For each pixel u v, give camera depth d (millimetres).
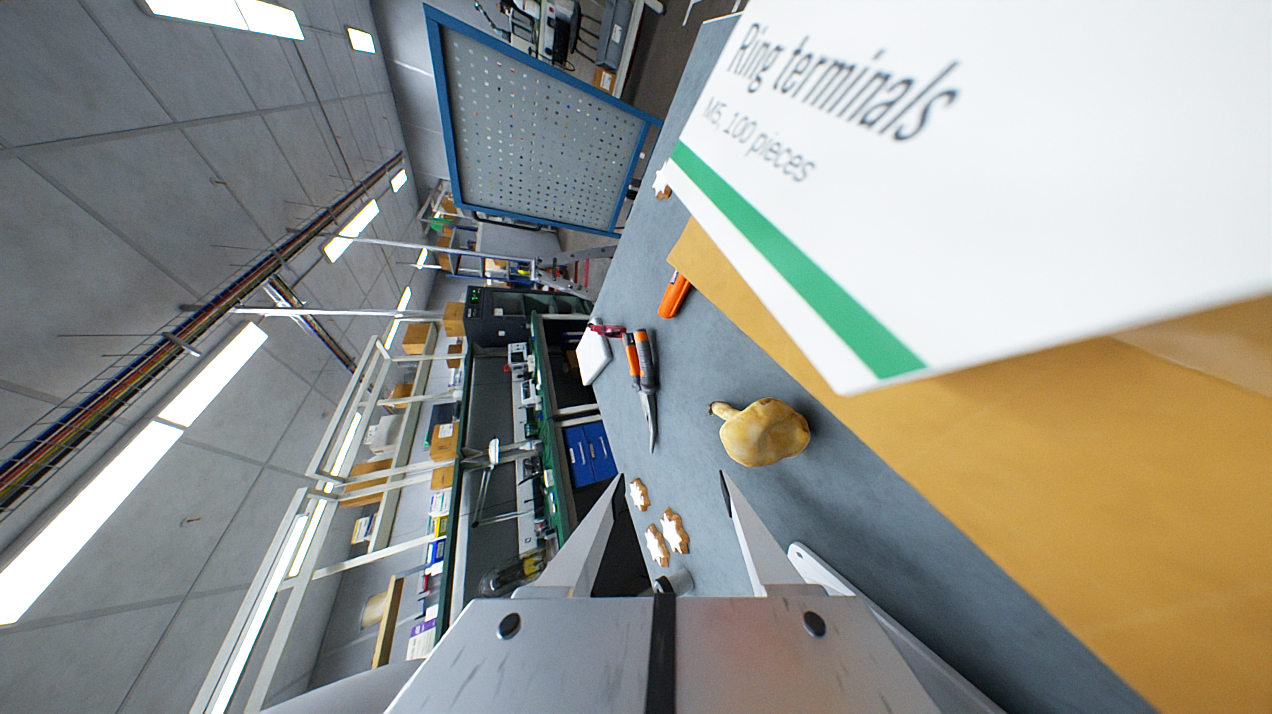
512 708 64
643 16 2037
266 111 2646
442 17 749
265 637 2557
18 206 1281
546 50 1703
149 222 1757
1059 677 105
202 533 2038
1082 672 101
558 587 108
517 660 74
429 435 1900
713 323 276
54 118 1388
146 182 1745
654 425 374
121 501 1574
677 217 329
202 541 2038
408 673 114
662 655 73
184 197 1953
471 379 2160
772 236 51
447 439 1620
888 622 148
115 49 1613
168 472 1838
